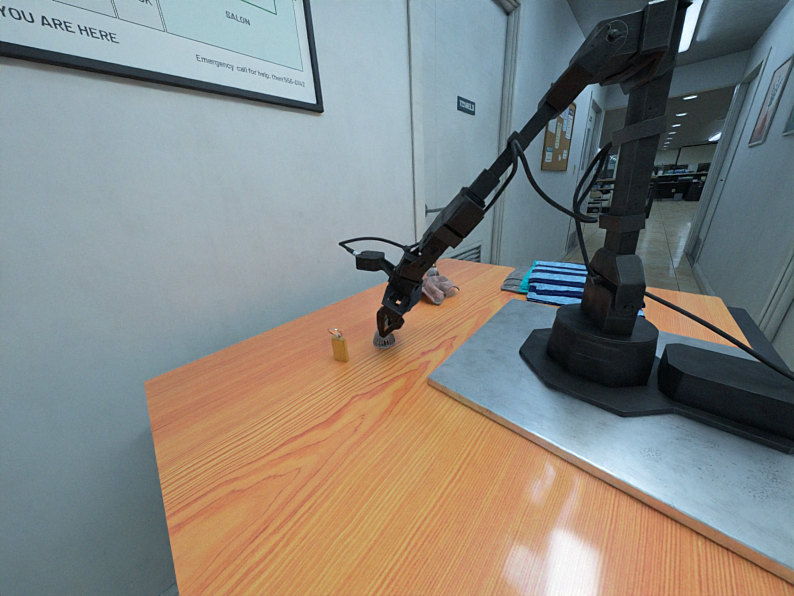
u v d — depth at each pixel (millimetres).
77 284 457
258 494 275
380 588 204
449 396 389
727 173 2534
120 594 591
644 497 242
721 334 302
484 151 1546
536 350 442
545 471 279
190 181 543
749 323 524
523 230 2192
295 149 689
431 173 1216
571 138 2708
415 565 215
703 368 314
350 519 249
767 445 270
